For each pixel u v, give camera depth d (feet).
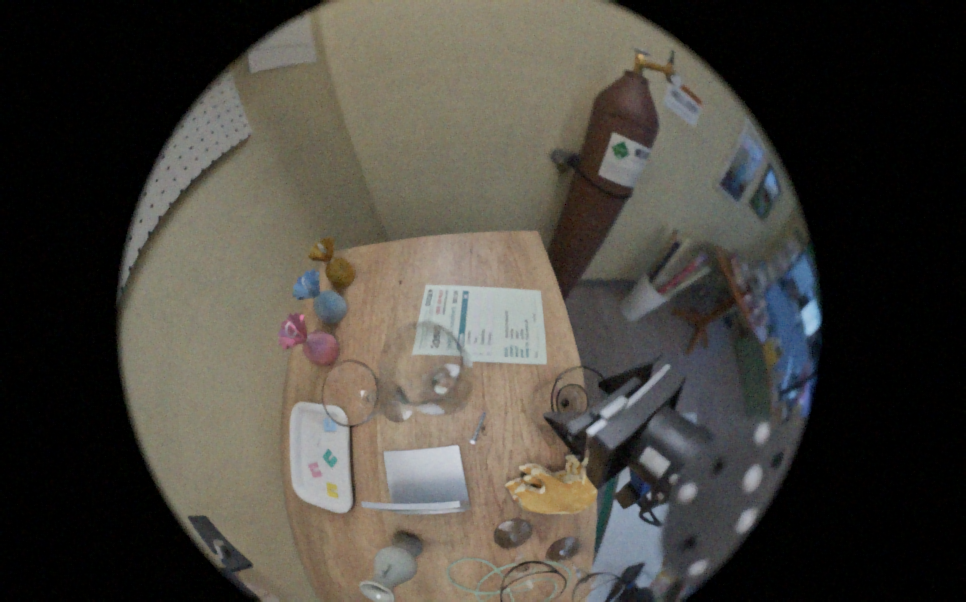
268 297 0.894
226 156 0.304
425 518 0.682
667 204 2.251
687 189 1.805
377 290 1.243
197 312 0.380
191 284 0.332
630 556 0.566
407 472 0.777
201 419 0.309
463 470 0.798
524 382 0.975
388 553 0.440
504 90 1.234
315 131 0.965
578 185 1.897
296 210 1.060
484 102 1.379
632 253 3.577
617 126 1.014
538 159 2.031
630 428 0.315
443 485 0.749
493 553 0.581
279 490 0.625
